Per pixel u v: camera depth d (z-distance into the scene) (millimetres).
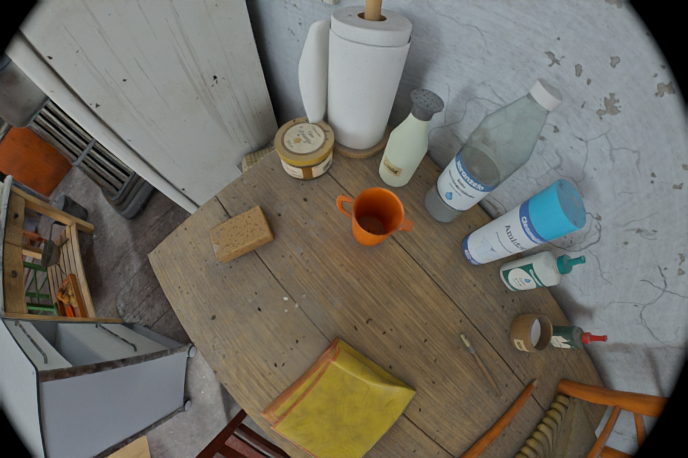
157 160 563
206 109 571
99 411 345
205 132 634
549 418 236
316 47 278
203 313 335
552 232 187
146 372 610
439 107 238
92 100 285
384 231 381
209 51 429
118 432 387
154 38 300
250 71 572
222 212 394
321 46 281
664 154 74
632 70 67
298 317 339
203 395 919
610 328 228
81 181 1356
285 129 373
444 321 337
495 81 229
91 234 1191
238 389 297
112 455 500
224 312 337
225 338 323
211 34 392
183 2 276
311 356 320
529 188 294
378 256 372
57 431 177
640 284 151
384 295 352
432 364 314
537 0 105
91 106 293
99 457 264
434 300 349
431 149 434
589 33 85
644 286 144
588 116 147
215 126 646
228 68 512
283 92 769
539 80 131
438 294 352
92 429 292
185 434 821
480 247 321
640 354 156
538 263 264
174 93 452
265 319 336
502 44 181
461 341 325
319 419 280
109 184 955
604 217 188
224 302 342
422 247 378
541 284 270
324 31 265
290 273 361
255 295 348
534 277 277
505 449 244
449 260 371
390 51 220
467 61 240
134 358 557
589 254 237
